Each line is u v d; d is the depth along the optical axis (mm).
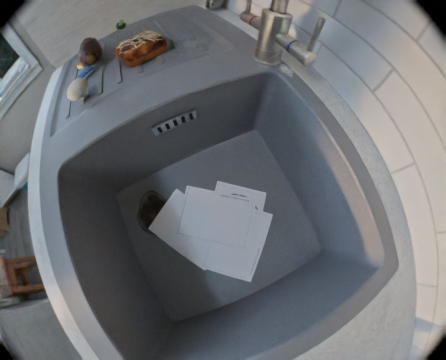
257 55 225
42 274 152
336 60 189
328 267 253
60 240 162
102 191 313
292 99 235
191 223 352
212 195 367
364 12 79
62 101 239
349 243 231
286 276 314
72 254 162
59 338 413
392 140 165
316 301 182
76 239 184
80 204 226
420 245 136
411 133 124
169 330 255
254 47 248
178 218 356
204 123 302
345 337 130
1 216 880
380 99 154
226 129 356
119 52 212
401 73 95
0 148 590
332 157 212
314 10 147
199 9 322
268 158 390
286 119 278
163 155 337
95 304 151
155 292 310
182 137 311
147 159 320
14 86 382
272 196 368
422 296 107
